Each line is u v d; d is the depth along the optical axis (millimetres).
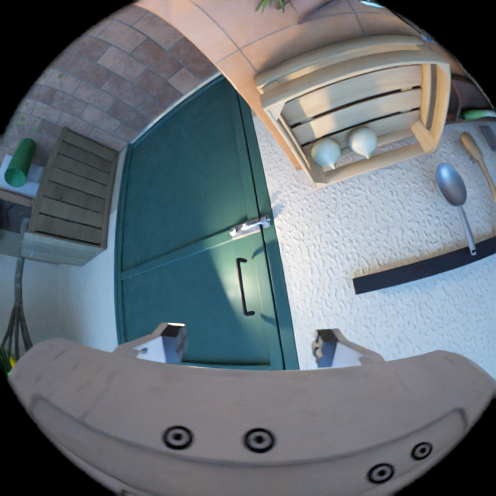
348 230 526
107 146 1276
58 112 799
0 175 701
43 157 1072
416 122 394
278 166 659
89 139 1149
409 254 442
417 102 330
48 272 1789
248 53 255
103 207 1199
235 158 779
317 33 217
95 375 56
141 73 834
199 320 739
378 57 195
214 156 839
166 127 1106
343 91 329
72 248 1033
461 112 304
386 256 470
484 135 301
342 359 101
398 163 478
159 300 864
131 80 853
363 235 505
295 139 438
